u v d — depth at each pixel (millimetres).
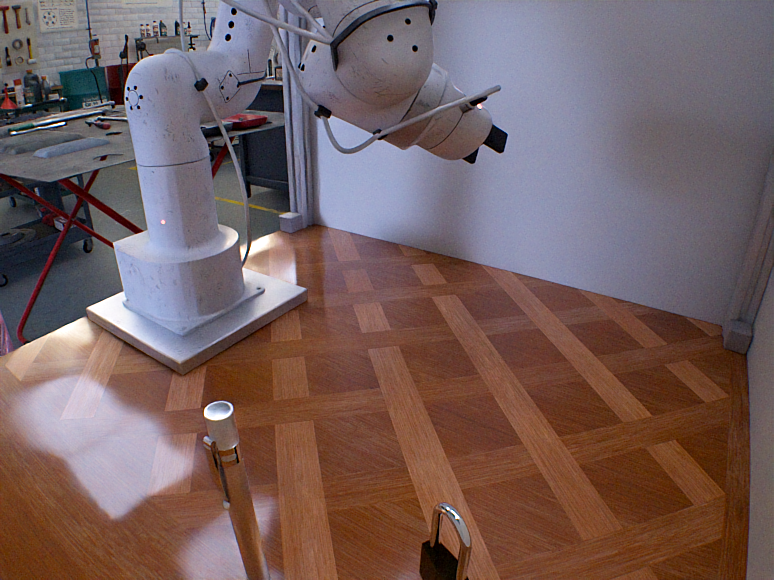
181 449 400
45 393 454
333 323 588
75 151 1369
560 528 333
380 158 769
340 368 508
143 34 6375
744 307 536
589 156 599
